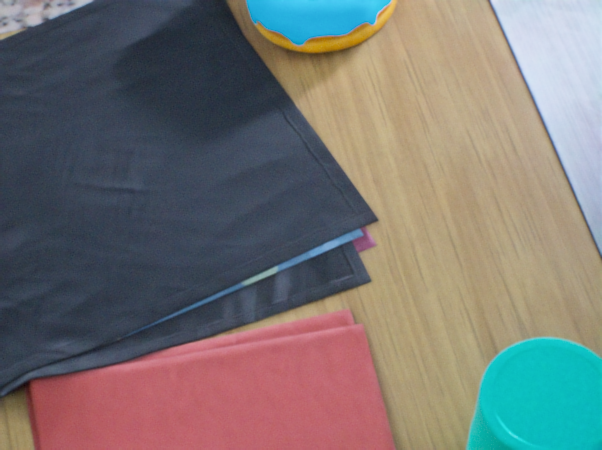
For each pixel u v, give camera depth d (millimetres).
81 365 834
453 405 822
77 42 980
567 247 881
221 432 812
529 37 976
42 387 825
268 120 938
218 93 952
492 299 862
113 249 884
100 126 938
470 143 928
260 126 935
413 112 944
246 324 855
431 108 945
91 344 845
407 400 825
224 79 958
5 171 919
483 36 980
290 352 839
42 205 904
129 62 968
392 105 948
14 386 822
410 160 922
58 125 939
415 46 976
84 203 903
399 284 869
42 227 895
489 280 869
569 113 938
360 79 961
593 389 712
